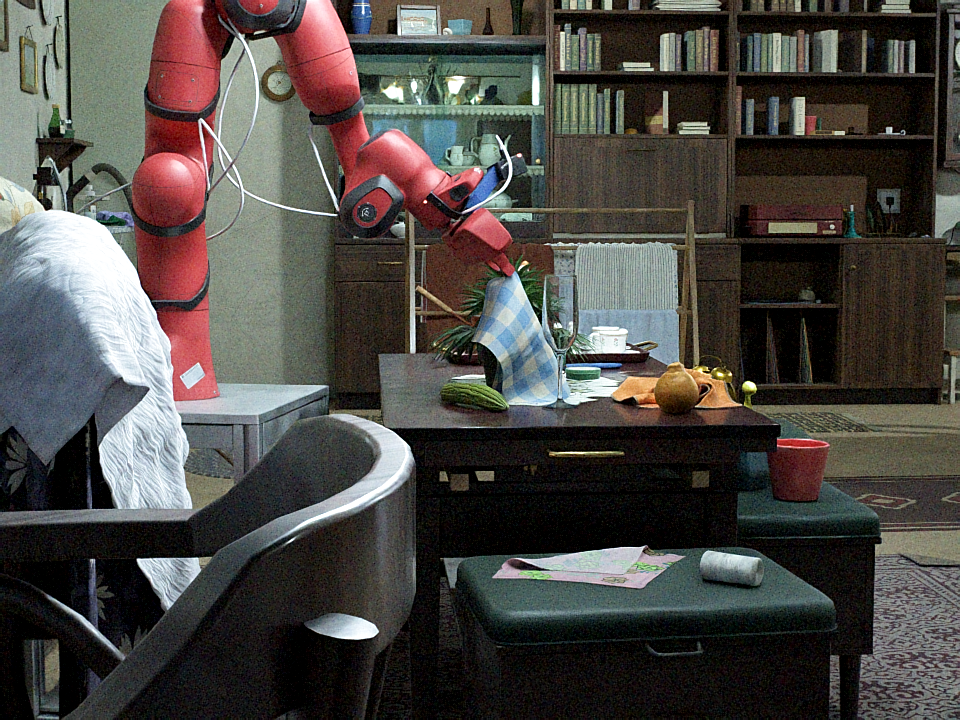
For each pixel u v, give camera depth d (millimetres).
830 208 7464
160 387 1854
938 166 7834
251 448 2364
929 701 2994
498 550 2534
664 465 2758
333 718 664
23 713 1770
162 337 2053
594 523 2542
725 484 2548
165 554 1091
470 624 2275
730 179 7527
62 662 2070
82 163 6978
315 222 7733
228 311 7741
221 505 1084
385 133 2612
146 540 1089
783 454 2726
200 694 618
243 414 2362
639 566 2237
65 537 1088
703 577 2155
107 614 1798
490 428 2392
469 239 2646
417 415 2524
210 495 5173
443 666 3225
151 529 1089
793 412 7271
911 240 7450
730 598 2080
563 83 7733
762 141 7828
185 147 2558
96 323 1576
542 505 2533
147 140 2562
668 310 5771
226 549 651
